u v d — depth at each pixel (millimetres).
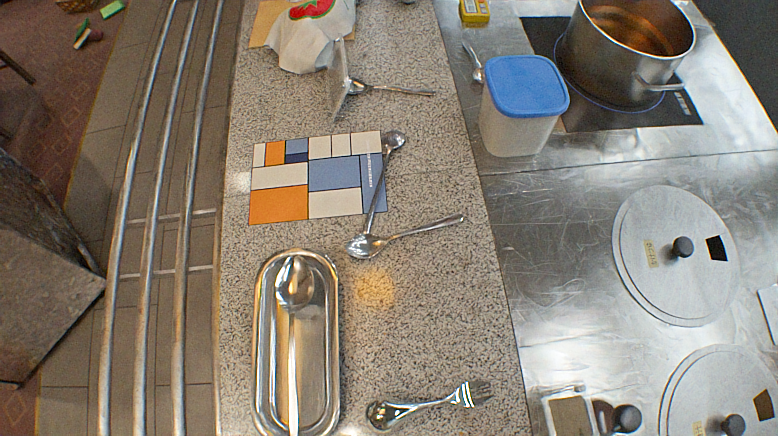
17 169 1418
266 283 623
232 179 724
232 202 705
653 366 578
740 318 600
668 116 771
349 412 567
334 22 814
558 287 635
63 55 2026
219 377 644
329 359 590
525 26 874
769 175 715
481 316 620
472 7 874
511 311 622
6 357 1132
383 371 590
